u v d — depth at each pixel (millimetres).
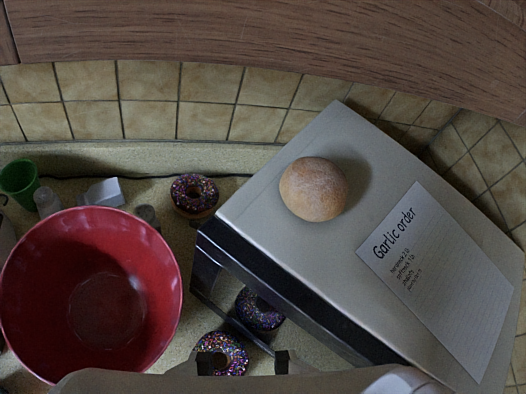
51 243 462
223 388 145
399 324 343
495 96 176
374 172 464
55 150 567
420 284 378
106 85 489
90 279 538
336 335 323
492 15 120
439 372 320
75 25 105
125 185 664
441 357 331
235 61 139
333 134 485
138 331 514
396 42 137
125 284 553
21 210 570
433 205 460
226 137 664
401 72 155
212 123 621
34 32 102
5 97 447
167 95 537
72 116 530
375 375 150
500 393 319
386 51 142
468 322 365
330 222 395
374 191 443
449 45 139
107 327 505
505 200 559
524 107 188
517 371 489
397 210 434
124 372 155
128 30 114
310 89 576
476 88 169
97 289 534
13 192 483
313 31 129
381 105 635
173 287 472
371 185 448
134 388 140
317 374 157
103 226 499
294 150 445
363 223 408
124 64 461
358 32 131
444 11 120
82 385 135
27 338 378
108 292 537
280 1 114
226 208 370
